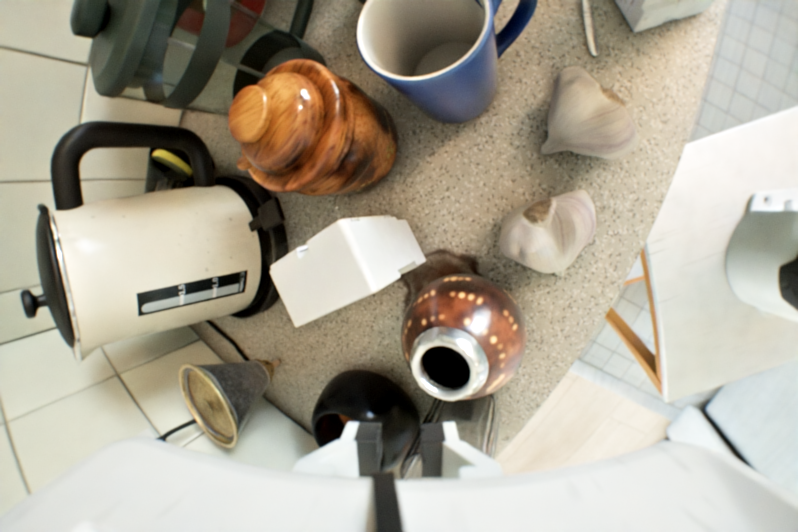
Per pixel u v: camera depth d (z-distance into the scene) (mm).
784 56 467
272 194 310
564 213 159
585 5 155
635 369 910
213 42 142
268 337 354
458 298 180
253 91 138
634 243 182
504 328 169
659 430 879
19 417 170
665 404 862
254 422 337
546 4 172
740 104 591
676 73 143
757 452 459
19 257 220
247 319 366
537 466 1134
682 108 147
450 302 180
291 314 189
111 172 305
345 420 311
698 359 291
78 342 149
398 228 225
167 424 274
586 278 201
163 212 210
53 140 217
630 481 50
